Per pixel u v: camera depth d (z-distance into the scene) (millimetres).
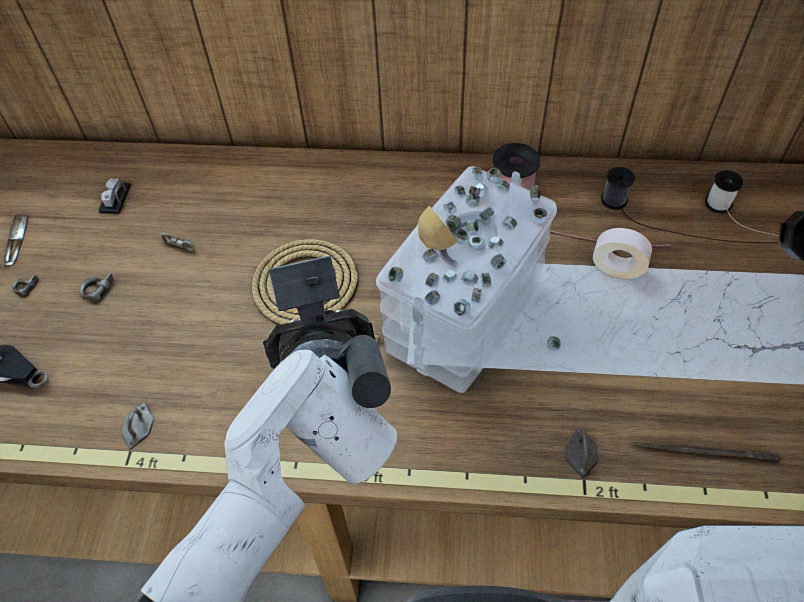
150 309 1163
